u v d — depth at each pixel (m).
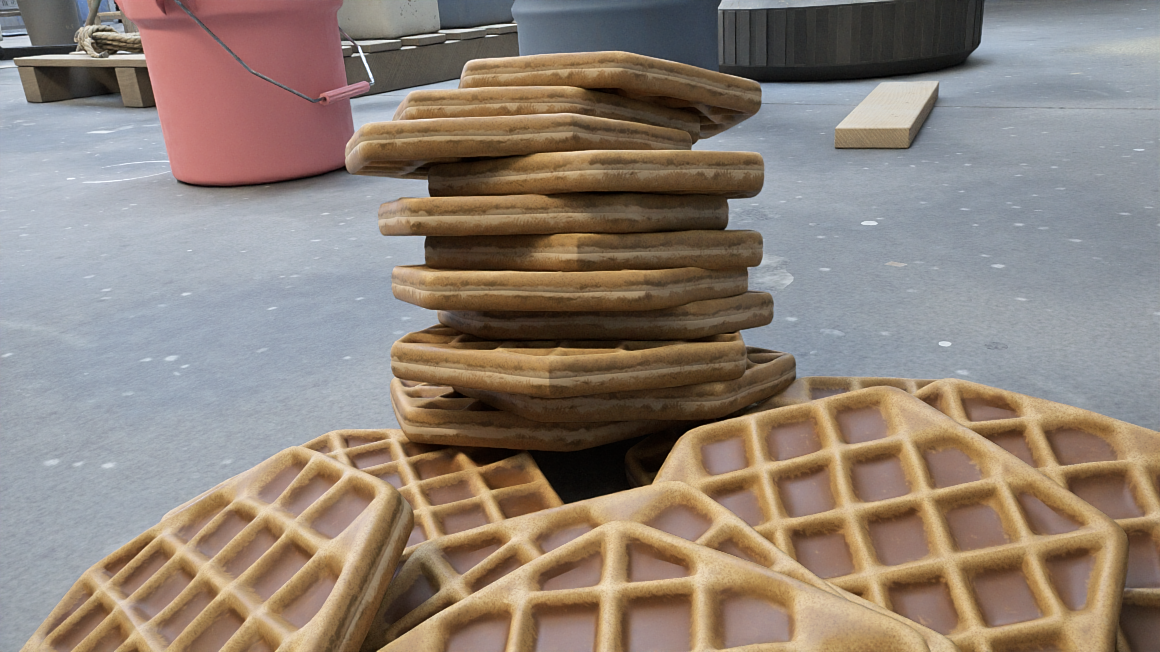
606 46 1.658
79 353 0.771
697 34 1.706
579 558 0.309
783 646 0.259
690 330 0.460
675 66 0.500
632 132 0.470
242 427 0.619
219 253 1.038
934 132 1.412
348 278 0.918
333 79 1.422
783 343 0.689
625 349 0.449
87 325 0.837
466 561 0.352
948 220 0.963
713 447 0.405
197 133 1.359
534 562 0.308
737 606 0.280
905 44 1.982
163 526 0.398
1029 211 0.973
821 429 0.390
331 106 1.421
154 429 0.626
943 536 0.337
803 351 0.673
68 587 0.464
